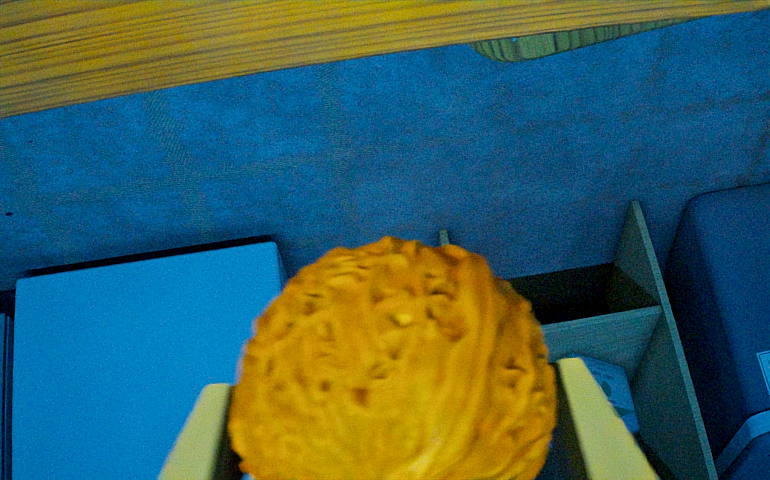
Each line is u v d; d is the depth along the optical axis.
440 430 0.110
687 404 1.971
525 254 2.357
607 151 2.025
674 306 2.608
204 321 1.971
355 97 1.766
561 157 2.021
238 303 1.988
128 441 1.846
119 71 0.271
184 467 0.124
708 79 1.854
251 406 0.120
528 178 2.073
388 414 0.110
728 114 1.966
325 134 1.847
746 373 1.984
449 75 1.748
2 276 2.115
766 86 1.897
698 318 2.263
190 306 1.991
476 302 0.118
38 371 1.931
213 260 2.043
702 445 1.904
